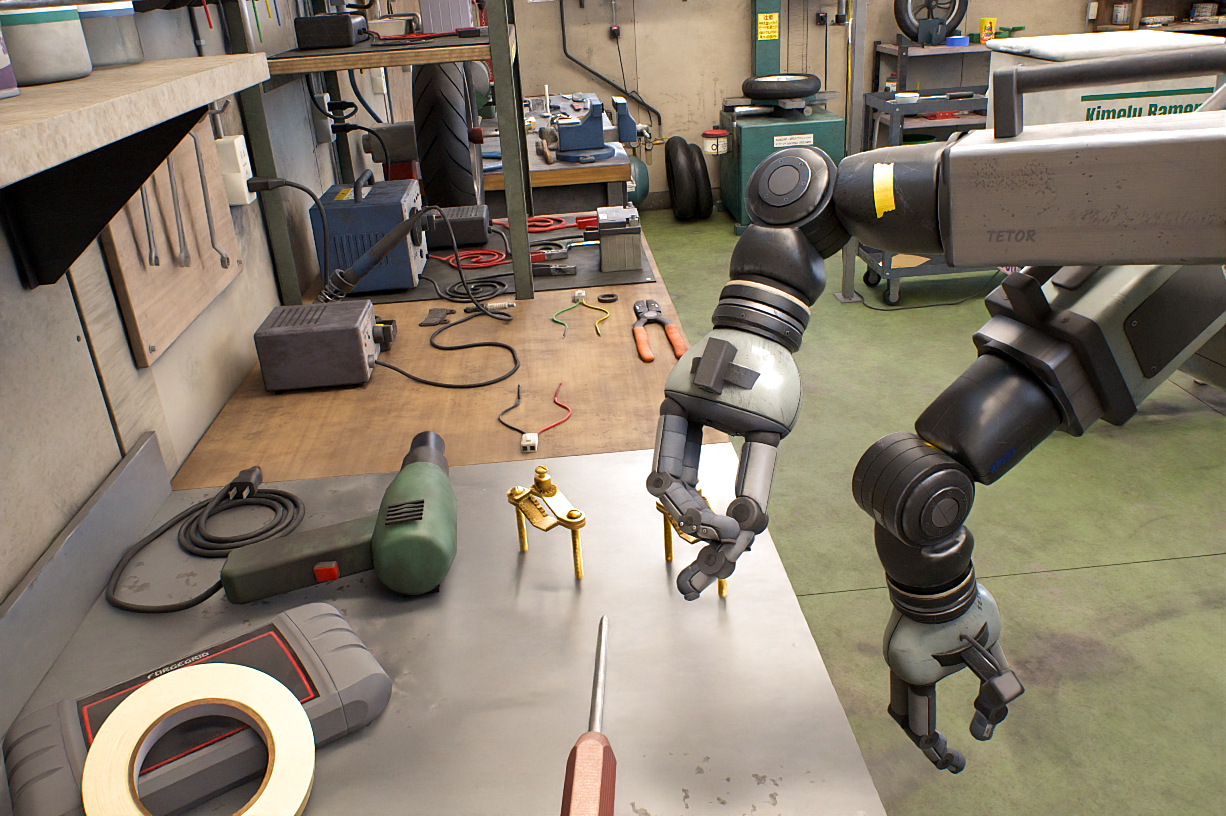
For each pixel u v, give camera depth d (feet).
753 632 2.413
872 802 1.907
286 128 5.294
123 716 1.918
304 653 2.246
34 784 1.911
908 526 1.985
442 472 2.936
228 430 3.708
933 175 1.827
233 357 4.143
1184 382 10.146
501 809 1.946
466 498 3.117
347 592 2.674
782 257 1.959
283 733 1.971
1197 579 7.045
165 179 3.426
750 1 17.260
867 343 11.678
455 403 3.816
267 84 4.511
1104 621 6.678
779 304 1.958
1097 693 6.044
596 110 8.316
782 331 1.961
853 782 1.956
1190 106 7.769
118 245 3.013
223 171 4.157
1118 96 7.693
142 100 1.823
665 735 2.108
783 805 1.914
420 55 4.456
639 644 2.397
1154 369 2.002
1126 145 1.616
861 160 1.925
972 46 16.486
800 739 2.073
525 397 3.829
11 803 1.927
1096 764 5.523
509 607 2.568
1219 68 1.582
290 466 3.398
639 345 4.212
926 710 2.284
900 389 10.405
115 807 1.807
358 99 6.993
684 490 1.970
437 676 2.330
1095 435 9.183
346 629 2.345
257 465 3.420
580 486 3.146
